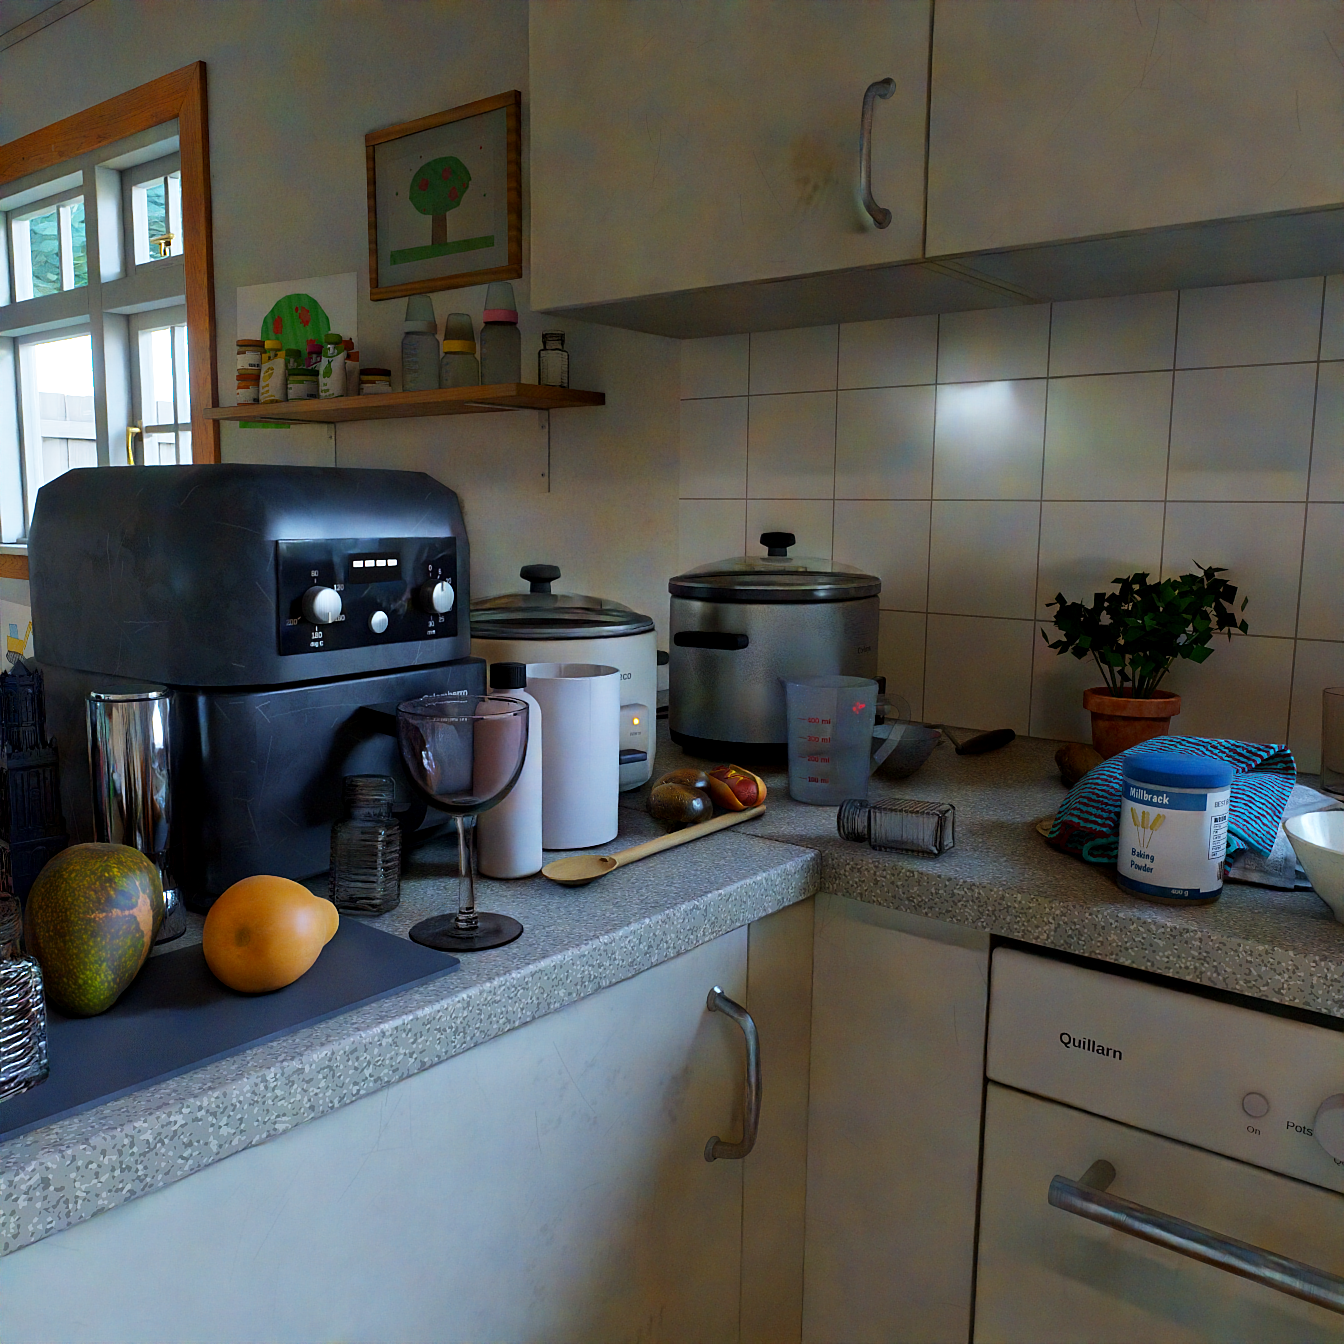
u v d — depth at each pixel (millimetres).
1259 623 1349
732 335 1762
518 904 871
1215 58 1027
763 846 1028
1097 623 1347
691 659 1352
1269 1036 810
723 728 1335
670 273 1420
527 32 1968
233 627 804
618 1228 883
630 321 1647
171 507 804
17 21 3008
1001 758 1403
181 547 797
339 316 2353
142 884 677
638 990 874
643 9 1406
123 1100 578
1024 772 1329
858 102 1244
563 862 939
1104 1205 840
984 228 1172
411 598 913
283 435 2515
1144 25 1060
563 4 1483
